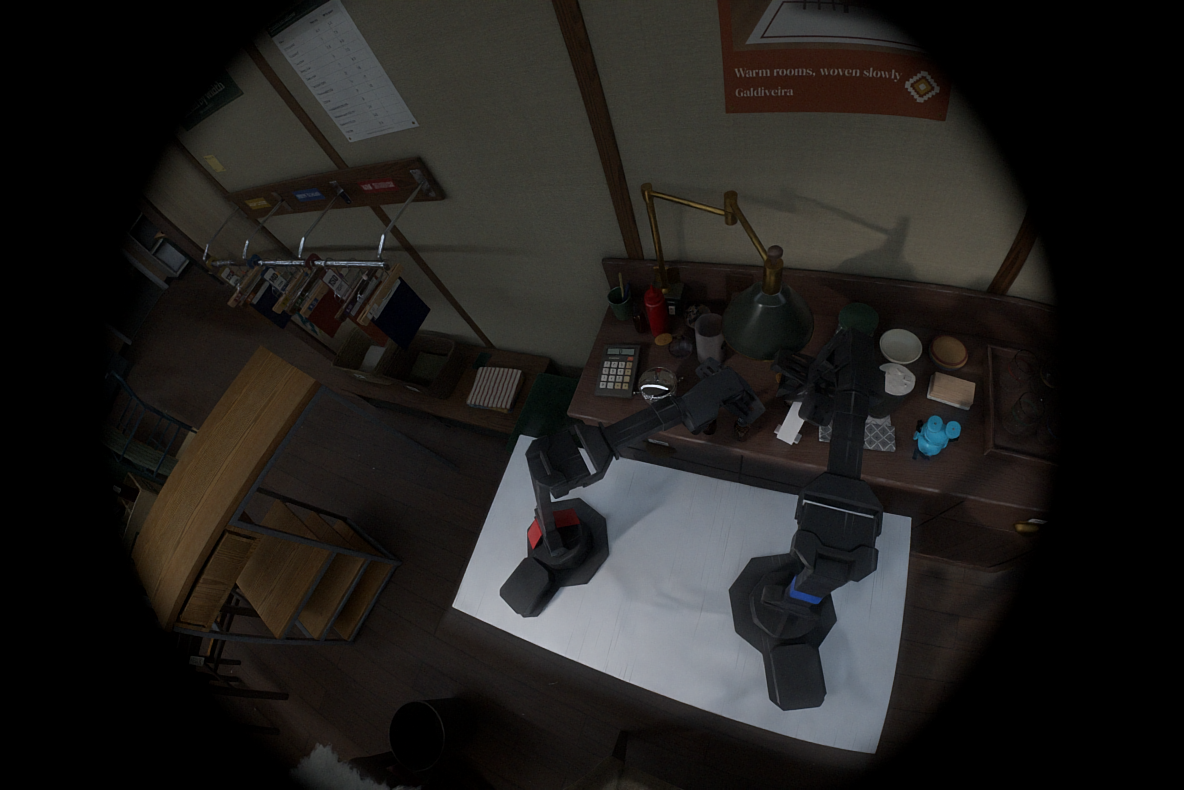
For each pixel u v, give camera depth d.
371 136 1.127
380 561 1.944
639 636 0.876
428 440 2.399
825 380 0.683
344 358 2.422
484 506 2.097
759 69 0.680
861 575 0.451
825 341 1.088
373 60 0.896
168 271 4.841
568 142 0.961
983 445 0.849
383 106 1.017
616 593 0.932
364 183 1.289
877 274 0.976
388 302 1.356
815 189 0.849
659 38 0.692
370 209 1.453
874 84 0.621
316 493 2.462
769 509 0.922
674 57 0.714
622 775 1.067
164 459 2.549
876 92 0.632
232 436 1.428
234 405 1.513
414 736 1.524
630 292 1.251
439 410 2.086
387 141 1.130
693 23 0.649
